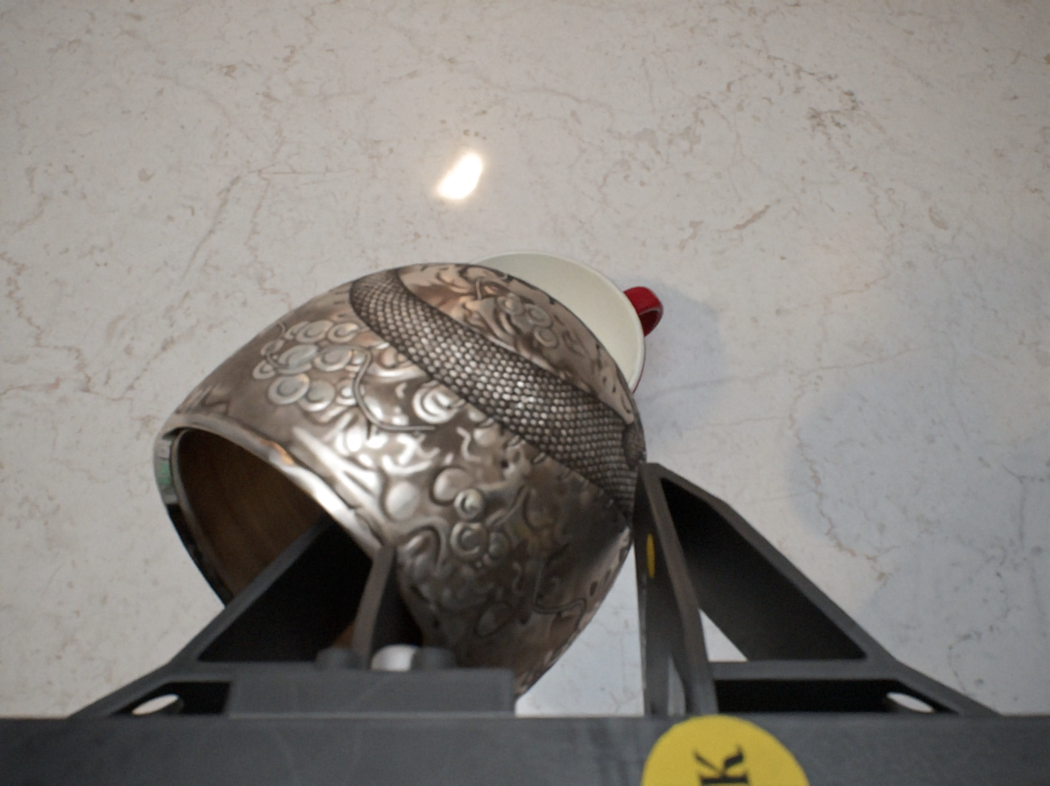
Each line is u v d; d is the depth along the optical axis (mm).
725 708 101
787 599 108
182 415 121
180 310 449
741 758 58
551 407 123
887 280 475
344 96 542
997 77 573
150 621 363
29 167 501
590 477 125
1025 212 507
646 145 527
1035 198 513
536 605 118
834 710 102
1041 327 461
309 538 112
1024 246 492
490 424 116
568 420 124
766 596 112
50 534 382
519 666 120
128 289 456
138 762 59
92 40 564
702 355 445
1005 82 570
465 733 60
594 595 131
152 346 437
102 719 61
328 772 58
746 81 562
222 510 156
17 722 61
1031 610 378
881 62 577
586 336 139
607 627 367
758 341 450
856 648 100
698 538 121
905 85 565
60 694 346
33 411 415
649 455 412
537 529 117
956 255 487
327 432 110
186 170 504
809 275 476
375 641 92
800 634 109
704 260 479
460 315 126
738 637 123
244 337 442
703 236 489
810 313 461
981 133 543
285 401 113
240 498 160
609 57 571
